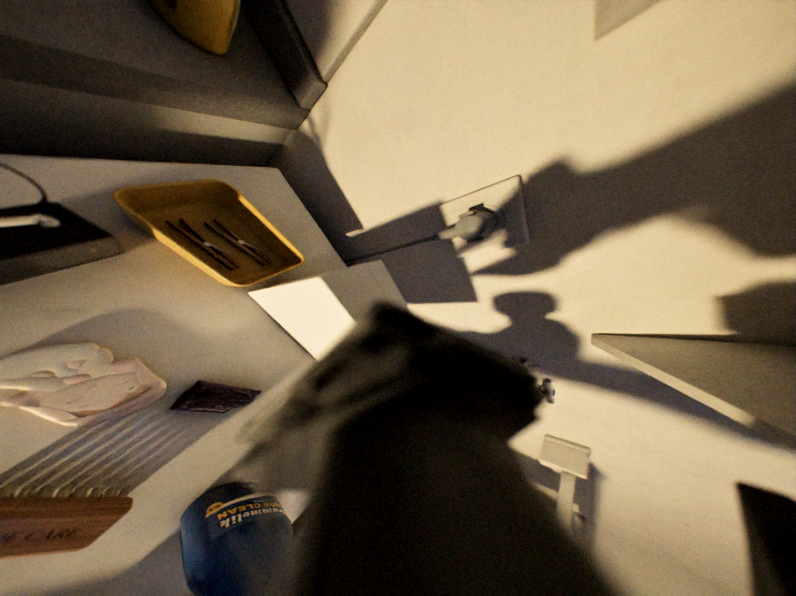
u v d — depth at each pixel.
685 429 0.298
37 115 0.168
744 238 0.154
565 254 0.218
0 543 0.134
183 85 0.173
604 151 0.158
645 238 0.180
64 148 0.203
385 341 0.056
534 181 0.190
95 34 0.140
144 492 0.200
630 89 0.135
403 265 0.344
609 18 0.114
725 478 0.325
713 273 0.175
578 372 0.321
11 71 0.135
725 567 0.532
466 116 0.182
